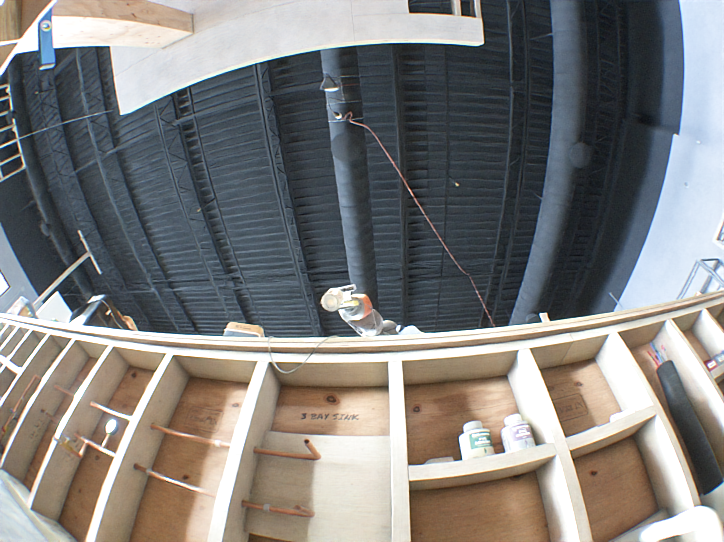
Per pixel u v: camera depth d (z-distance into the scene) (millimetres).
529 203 4171
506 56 2803
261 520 488
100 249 4895
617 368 667
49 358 897
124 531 364
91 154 3538
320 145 3808
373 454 645
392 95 3339
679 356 600
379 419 770
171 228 4598
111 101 2983
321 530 474
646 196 2869
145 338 874
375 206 4377
